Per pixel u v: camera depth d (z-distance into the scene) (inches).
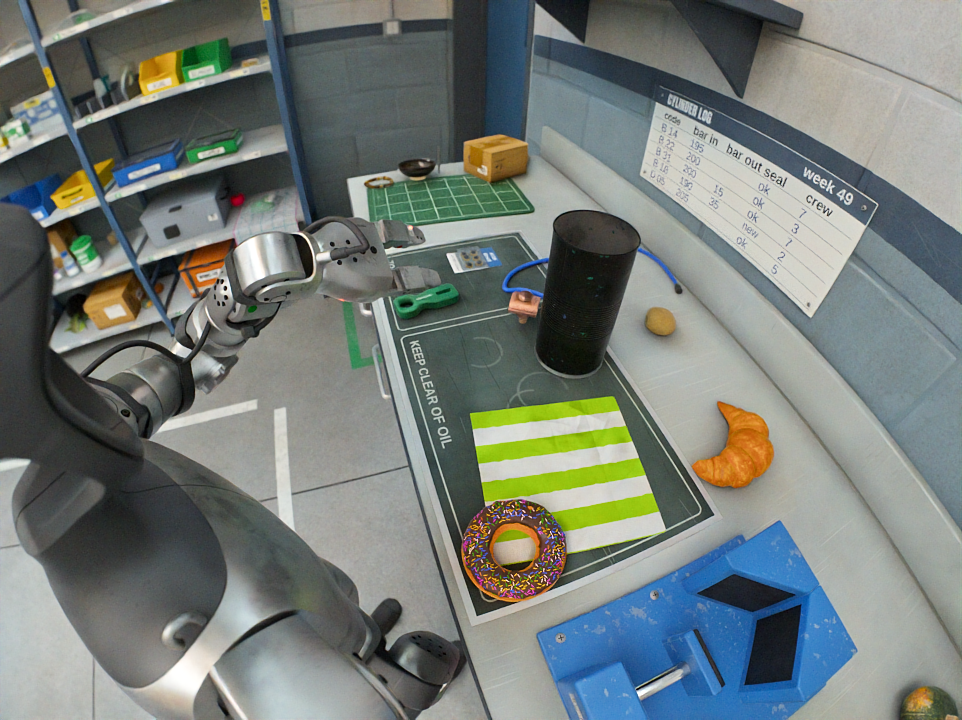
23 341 3.02
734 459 16.84
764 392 21.66
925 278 12.69
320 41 59.58
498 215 33.79
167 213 58.73
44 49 31.28
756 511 16.76
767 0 12.88
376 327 24.57
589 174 36.20
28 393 3.17
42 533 4.55
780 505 16.87
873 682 10.64
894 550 14.52
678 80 23.71
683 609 13.73
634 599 14.14
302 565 8.99
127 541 5.89
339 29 59.13
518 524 15.67
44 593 37.40
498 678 12.57
